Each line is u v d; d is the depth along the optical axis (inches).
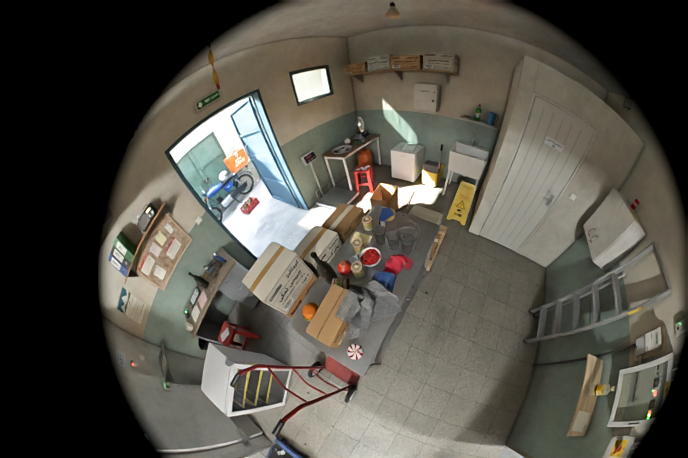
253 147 71.41
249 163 124.96
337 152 93.44
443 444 46.32
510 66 31.02
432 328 69.74
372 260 44.03
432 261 79.76
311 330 32.90
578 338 38.72
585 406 18.34
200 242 46.74
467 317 71.14
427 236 49.88
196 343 50.77
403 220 53.18
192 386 30.88
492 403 52.76
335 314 34.16
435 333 68.70
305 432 48.27
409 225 52.10
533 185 52.25
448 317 71.62
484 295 75.49
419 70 50.13
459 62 42.32
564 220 53.68
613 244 25.55
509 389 54.57
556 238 63.16
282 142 64.34
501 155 50.54
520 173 51.86
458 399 55.32
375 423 52.06
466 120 74.11
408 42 37.94
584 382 21.90
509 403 51.53
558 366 42.87
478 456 41.27
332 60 47.49
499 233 82.96
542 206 56.61
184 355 41.28
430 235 50.04
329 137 90.33
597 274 37.54
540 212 59.41
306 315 36.24
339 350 35.78
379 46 43.23
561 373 39.35
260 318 72.47
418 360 63.87
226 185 101.96
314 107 65.87
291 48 23.90
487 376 58.60
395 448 46.54
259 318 72.46
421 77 59.11
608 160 20.48
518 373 57.32
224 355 32.95
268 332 69.22
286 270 35.85
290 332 69.60
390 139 108.42
